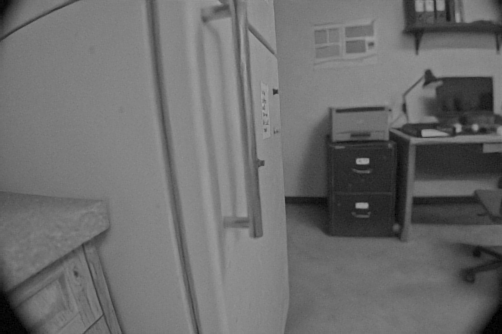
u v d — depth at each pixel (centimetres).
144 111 33.4
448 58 197.2
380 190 174.0
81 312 31.7
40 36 35.8
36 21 35.5
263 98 69.1
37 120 39.2
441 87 185.2
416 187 224.9
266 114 72.6
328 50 220.6
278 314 85.7
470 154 199.2
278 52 231.8
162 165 34.6
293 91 235.5
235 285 43.0
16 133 41.5
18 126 41.0
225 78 41.0
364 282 136.7
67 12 33.6
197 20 31.5
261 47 68.9
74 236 28.2
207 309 37.8
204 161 33.2
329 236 190.1
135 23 31.2
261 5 70.6
